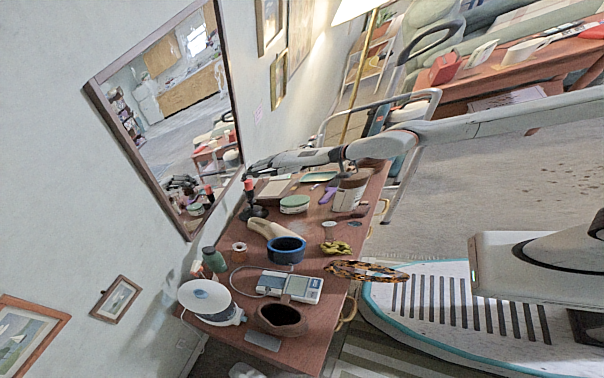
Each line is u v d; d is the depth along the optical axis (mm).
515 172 1101
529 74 1004
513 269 513
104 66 414
